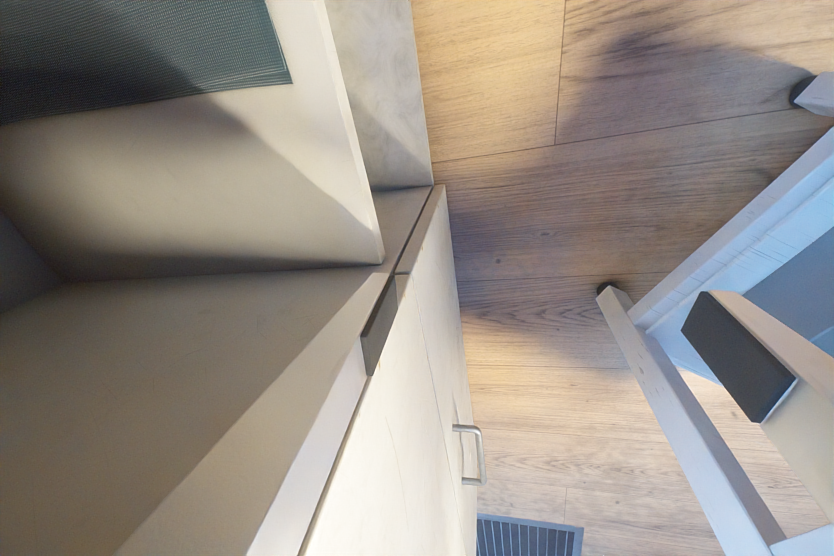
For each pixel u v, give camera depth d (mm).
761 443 794
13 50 244
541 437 919
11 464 171
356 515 158
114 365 227
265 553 52
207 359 216
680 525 1015
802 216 400
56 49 239
